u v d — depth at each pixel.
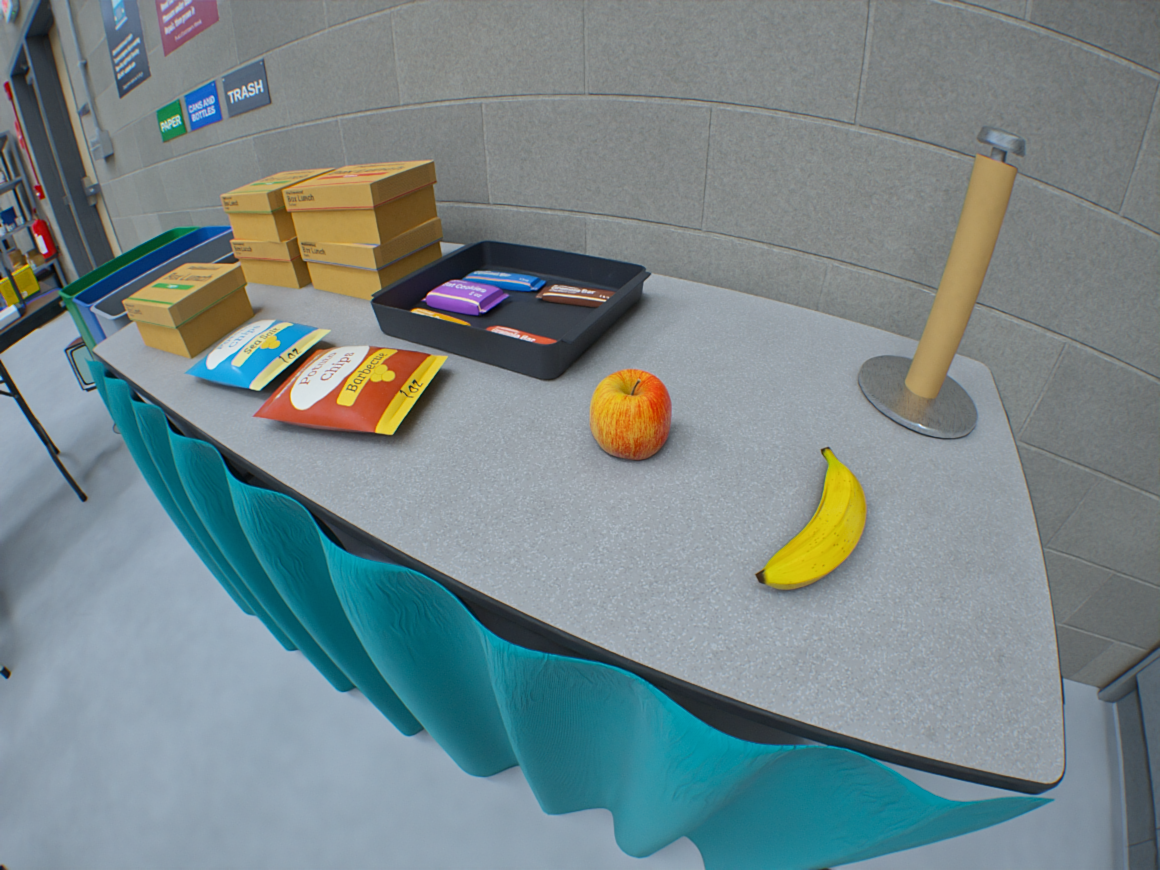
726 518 0.404
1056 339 0.549
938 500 0.410
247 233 0.772
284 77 0.856
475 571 0.366
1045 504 0.696
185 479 0.536
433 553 0.378
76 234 2.588
